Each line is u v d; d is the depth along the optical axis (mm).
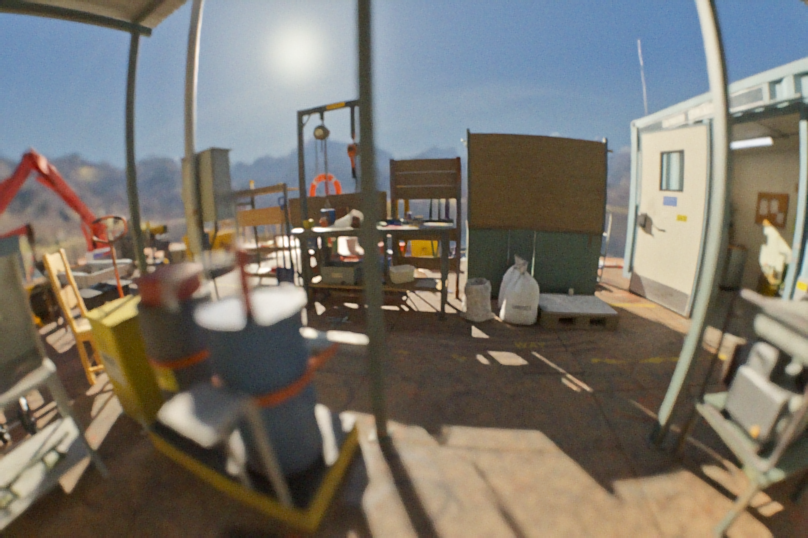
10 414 785
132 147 1265
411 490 988
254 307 765
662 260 2487
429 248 4899
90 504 609
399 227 2500
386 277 3101
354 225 2614
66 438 731
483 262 2982
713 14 400
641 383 1397
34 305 2272
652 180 2508
